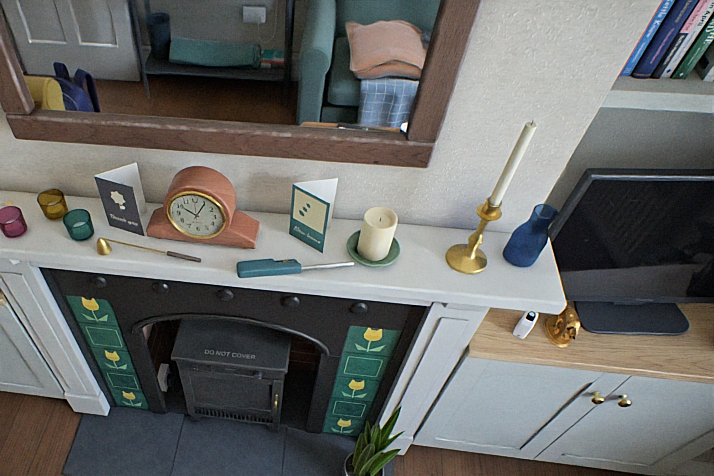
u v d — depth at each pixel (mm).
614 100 968
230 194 1068
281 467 2058
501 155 1008
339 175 1103
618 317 1472
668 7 882
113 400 2177
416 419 1838
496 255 1116
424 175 1071
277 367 1707
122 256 1145
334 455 2080
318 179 1120
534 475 2019
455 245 1123
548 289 1058
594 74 863
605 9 786
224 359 1730
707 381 1383
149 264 1133
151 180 1193
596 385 1497
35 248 1167
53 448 2140
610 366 1398
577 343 1442
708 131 1250
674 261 1302
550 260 1103
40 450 2136
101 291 1557
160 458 2093
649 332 1440
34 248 1167
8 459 2117
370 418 1947
